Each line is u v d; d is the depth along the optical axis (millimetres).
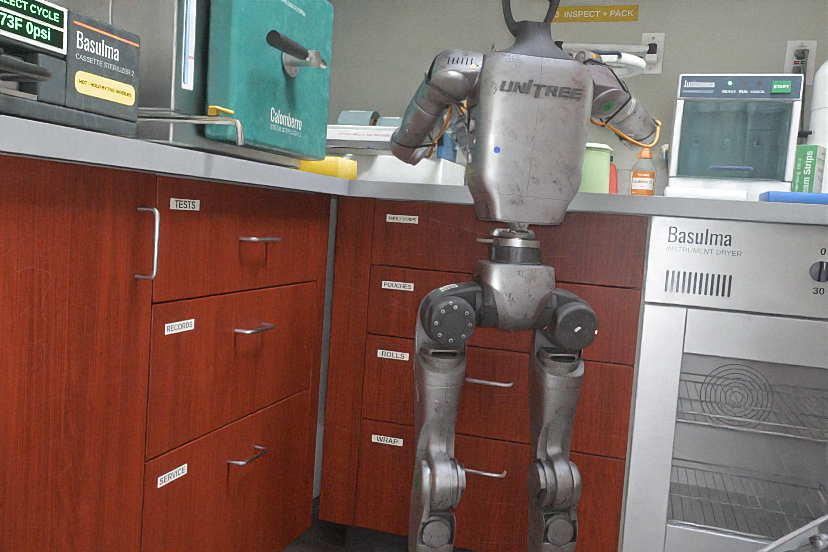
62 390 936
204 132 1233
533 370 1414
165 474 1160
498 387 1615
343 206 1701
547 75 1248
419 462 1341
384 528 1715
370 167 1978
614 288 1529
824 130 1730
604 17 2056
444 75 1252
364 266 1693
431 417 1339
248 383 1384
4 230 830
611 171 1992
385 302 1683
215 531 1320
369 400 1708
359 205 1689
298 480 1637
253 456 1364
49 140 825
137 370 1072
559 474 1352
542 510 1385
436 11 2200
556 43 2017
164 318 1121
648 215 1520
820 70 1757
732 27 1964
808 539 777
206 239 1208
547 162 1265
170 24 1151
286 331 1514
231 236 1280
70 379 947
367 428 1714
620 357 1533
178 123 1176
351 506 1737
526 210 1272
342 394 1728
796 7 1917
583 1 2073
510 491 1620
